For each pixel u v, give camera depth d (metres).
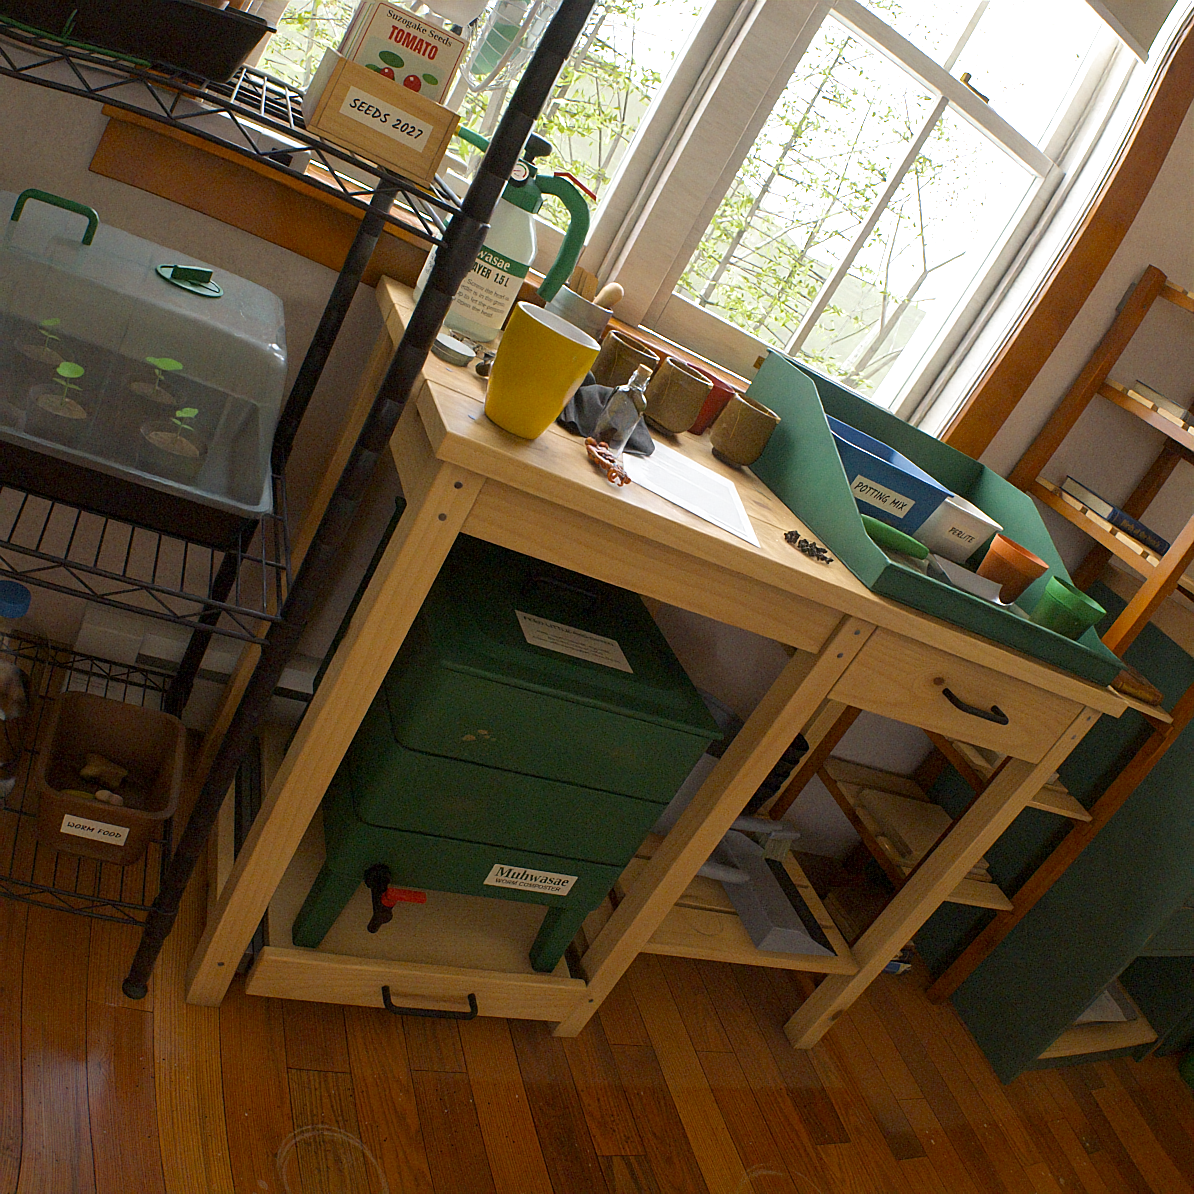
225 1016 1.150
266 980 1.122
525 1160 1.186
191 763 1.485
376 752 1.071
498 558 1.253
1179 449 1.791
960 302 1.656
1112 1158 1.711
